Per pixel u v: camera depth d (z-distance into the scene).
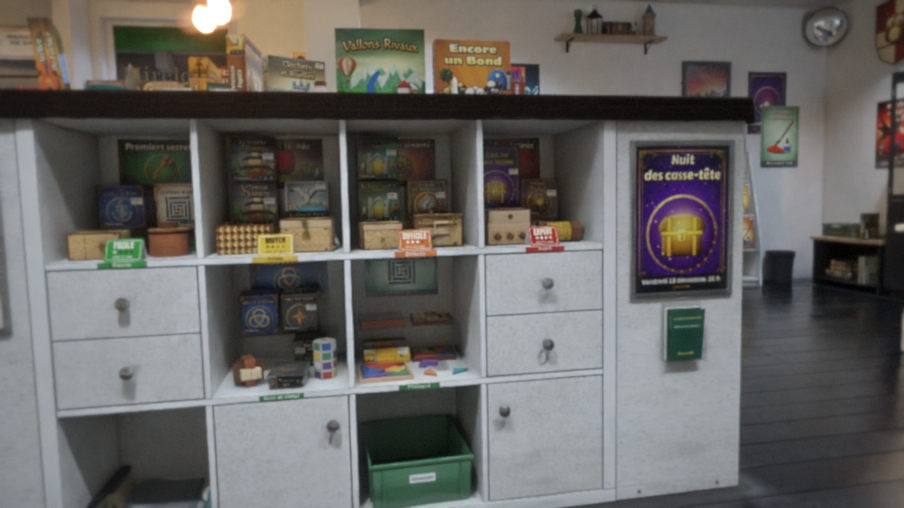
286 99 1.466
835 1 5.662
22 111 1.363
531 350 1.660
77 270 1.450
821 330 3.805
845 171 5.783
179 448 1.877
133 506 1.670
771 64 5.846
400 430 1.962
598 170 1.685
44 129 1.441
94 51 5.013
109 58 5.142
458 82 2.061
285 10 4.983
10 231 1.399
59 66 1.542
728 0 5.566
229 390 1.577
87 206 1.671
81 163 1.643
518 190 1.853
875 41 5.373
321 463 1.577
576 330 1.680
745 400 2.561
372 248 1.607
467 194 1.723
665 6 5.597
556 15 5.411
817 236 5.599
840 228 5.437
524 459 1.682
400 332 1.978
